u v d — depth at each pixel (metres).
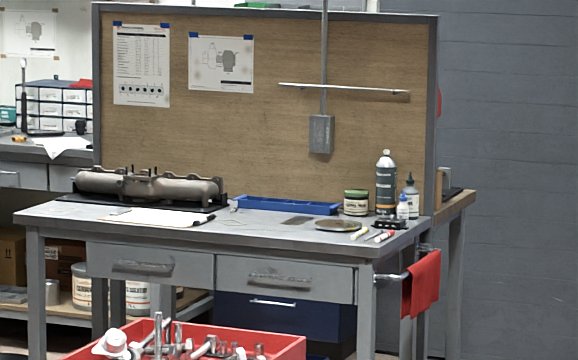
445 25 6.575
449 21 6.566
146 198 5.338
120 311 5.787
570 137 6.469
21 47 7.378
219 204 5.332
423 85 5.173
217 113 5.451
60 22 7.285
